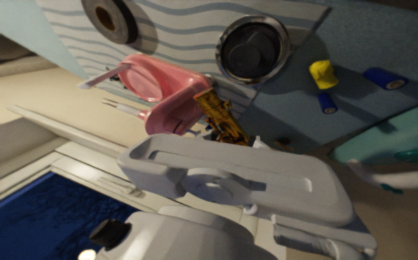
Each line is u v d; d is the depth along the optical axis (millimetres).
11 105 392
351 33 158
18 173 410
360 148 266
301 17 160
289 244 71
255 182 95
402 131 207
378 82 152
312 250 69
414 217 379
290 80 226
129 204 409
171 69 250
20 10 302
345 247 69
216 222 60
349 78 195
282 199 83
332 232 76
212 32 206
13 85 503
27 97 469
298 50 188
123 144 394
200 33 213
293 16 161
